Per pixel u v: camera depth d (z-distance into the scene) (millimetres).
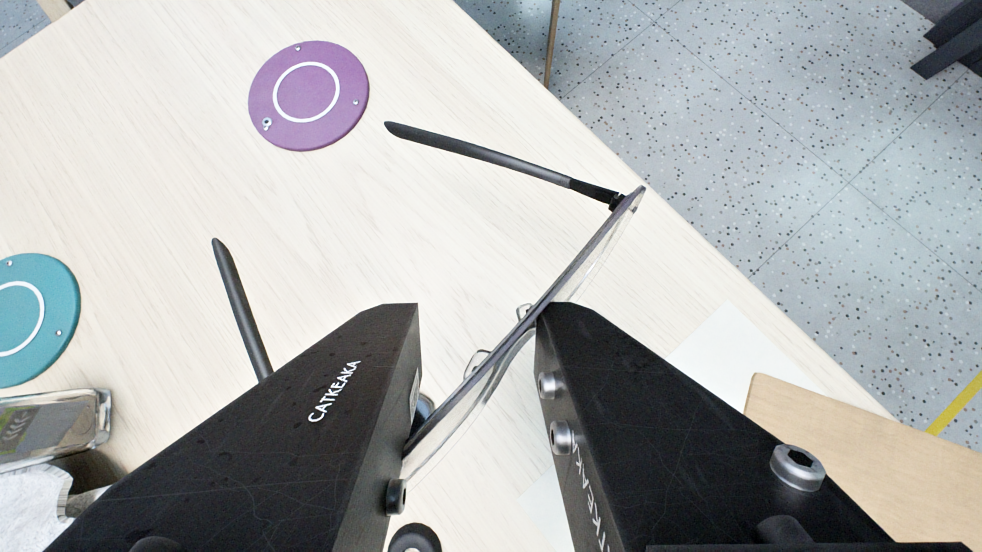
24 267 304
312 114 318
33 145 332
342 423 62
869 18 1365
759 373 257
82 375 287
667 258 280
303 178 311
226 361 283
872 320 1154
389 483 70
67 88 343
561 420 76
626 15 1426
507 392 267
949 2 1360
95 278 303
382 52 332
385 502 68
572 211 292
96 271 304
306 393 69
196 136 325
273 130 317
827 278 1187
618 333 91
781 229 1227
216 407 277
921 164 1245
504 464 258
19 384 287
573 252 285
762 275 1200
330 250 297
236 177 314
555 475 254
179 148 323
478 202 298
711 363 263
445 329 279
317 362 78
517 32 1438
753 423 63
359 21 340
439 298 284
